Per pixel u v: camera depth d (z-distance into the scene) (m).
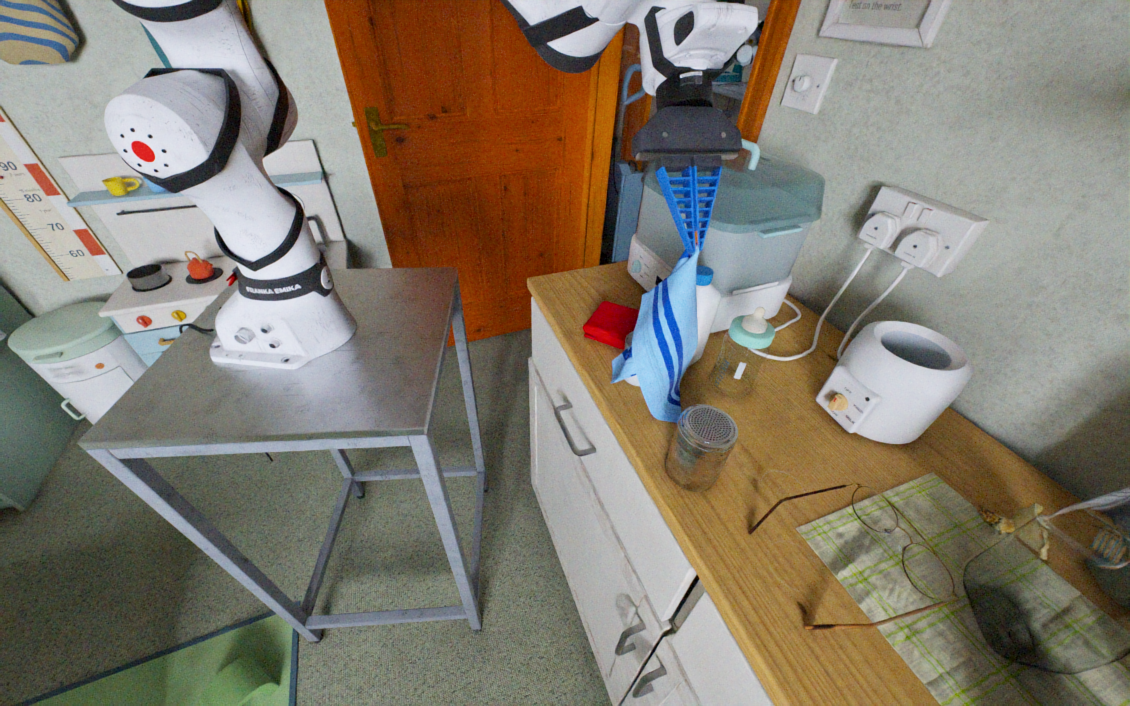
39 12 1.101
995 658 0.407
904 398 0.545
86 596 1.210
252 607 1.196
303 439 0.581
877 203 0.688
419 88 1.381
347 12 1.197
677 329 0.530
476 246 1.801
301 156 1.537
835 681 0.392
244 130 0.489
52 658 1.098
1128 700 0.384
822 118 0.778
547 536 1.365
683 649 0.562
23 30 1.106
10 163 1.313
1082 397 0.538
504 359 2.014
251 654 1.108
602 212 1.961
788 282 0.773
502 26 1.362
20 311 1.536
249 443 0.581
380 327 0.753
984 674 0.397
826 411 0.647
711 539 0.492
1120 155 0.471
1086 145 0.492
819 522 0.509
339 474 1.526
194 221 1.550
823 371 0.716
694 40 0.410
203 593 1.221
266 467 1.543
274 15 1.317
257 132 0.511
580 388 0.740
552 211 1.836
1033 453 0.595
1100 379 0.520
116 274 1.593
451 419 1.729
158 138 0.419
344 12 1.194
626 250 2.347
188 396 0.620
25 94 1.245
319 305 0.666
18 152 1.304
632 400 0.658
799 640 0.417
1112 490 0.530
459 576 0.911
